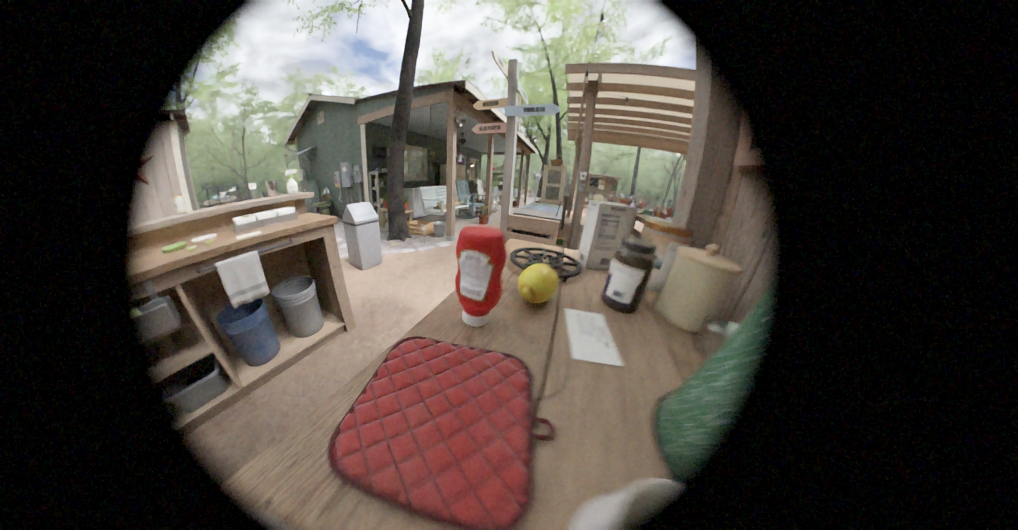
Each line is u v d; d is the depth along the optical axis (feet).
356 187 16.129
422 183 21.188
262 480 0.319
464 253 0.908
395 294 6.687
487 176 15.938
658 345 0.804
